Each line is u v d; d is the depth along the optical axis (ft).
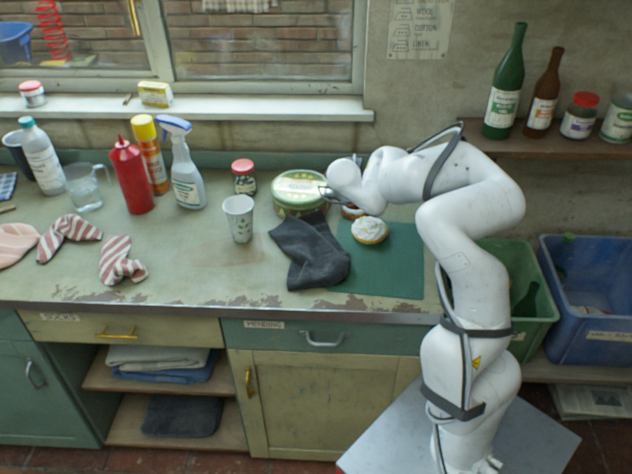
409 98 4.749
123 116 4.953
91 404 5.450
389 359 4.308
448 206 2.483
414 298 3.886
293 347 4.282
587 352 5.141
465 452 3.179
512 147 4.399
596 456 5.915
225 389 5.157
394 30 4.346
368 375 4.522
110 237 4.467
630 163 5.055
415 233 4.459
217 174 5.235
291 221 4.492
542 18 4.212
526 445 3.488
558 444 3.489
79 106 5.023
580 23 4.219
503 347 2.614
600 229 5.623
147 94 4.921
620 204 5.387
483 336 2.507
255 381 4.657
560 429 3.570
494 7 4.179
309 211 4.556
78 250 4.394
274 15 9.421
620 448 5.978
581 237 5.564
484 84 4.615
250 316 3.920
